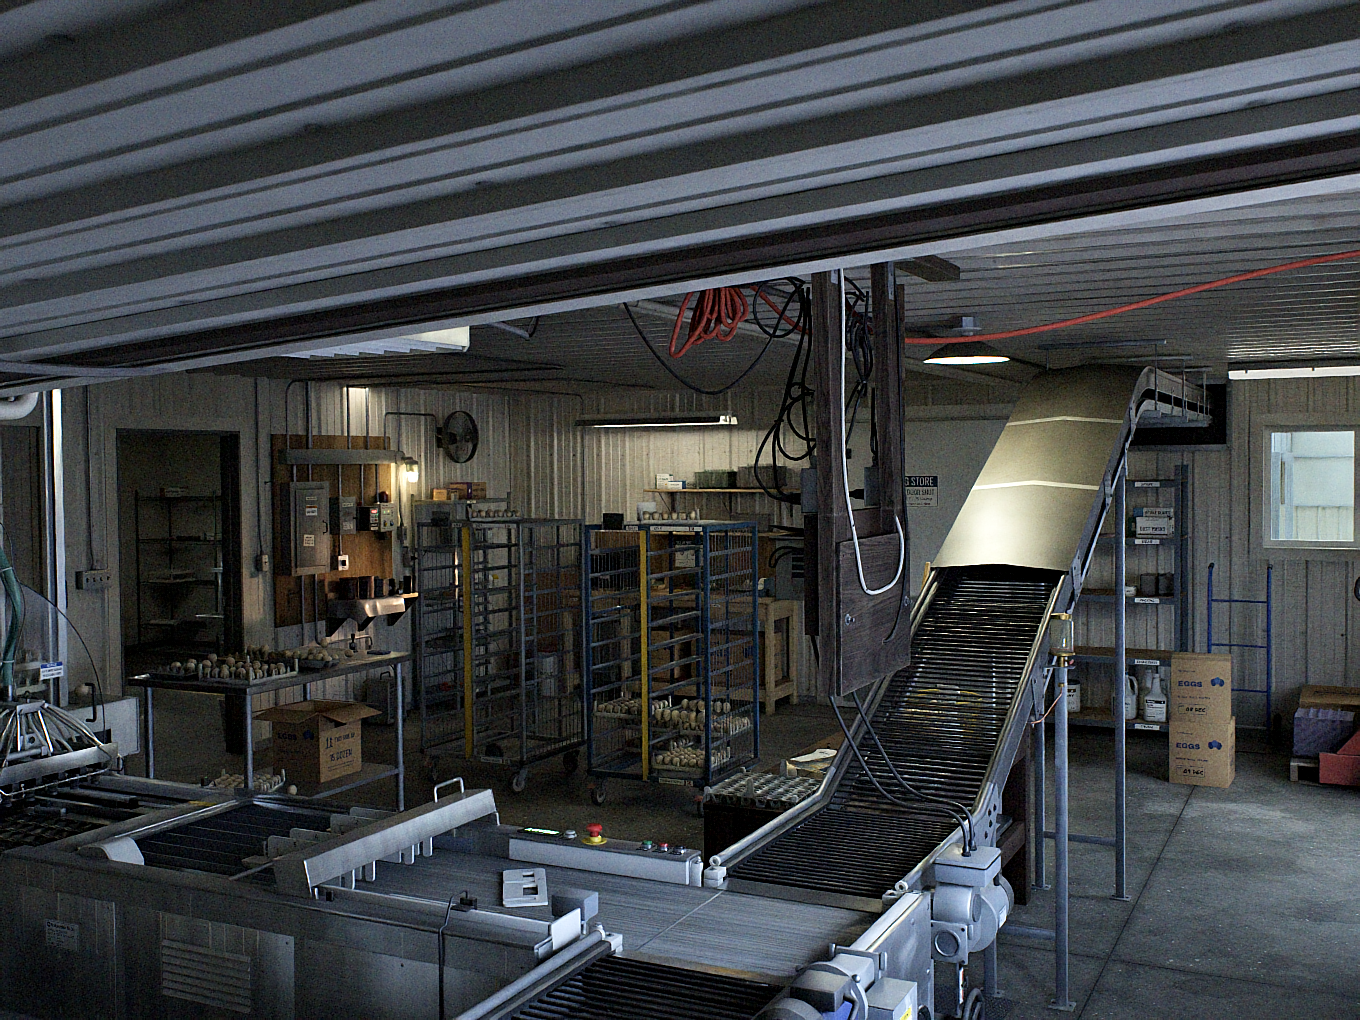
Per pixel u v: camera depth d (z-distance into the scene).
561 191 1.200
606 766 7.360
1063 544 4.675
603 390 10.646
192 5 0.761
